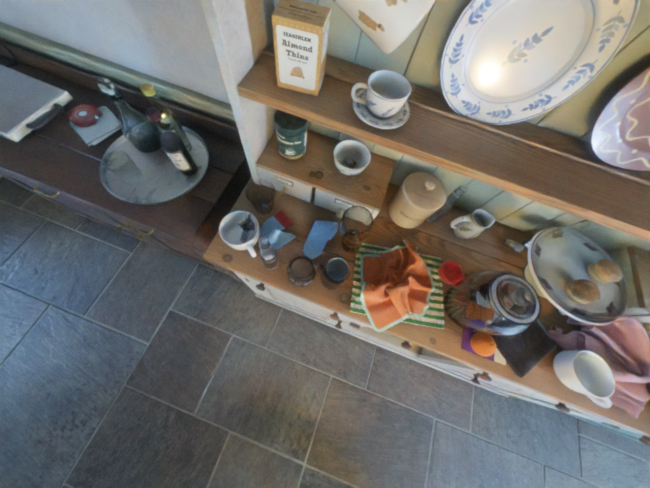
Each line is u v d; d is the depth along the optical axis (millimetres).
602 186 462
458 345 651
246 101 528
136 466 1150
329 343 1443
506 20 388
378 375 1402
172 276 1507
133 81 903
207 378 1315
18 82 900
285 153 679
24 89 890
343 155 705
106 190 814
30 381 1236
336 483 1196
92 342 1329
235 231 707
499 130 486
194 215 810
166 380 1294
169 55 759
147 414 1230
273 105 482
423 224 790
